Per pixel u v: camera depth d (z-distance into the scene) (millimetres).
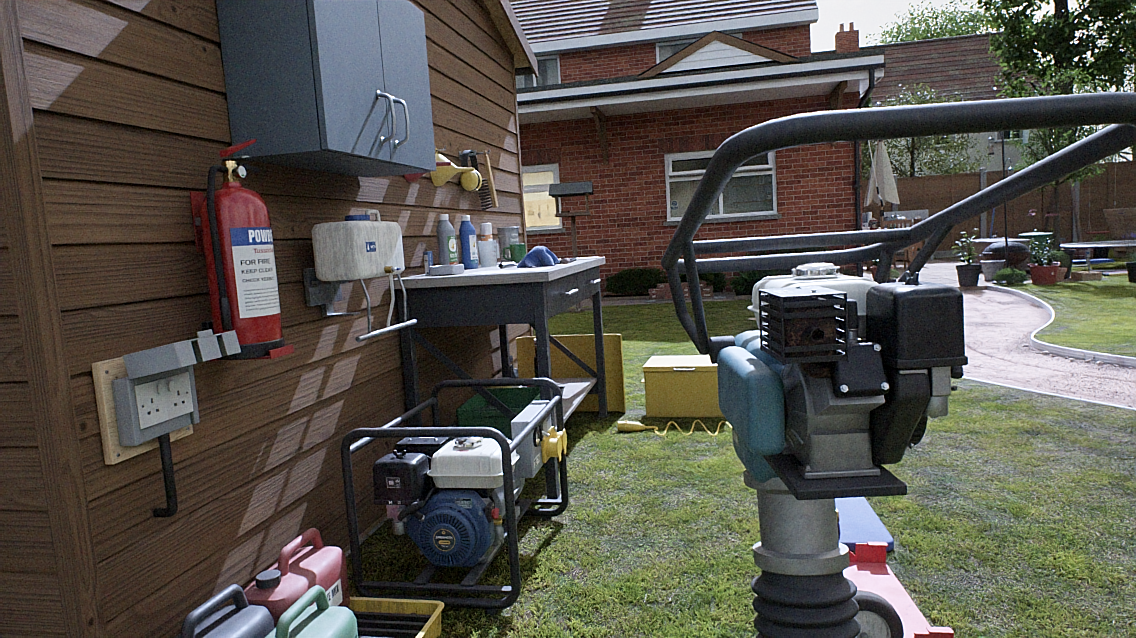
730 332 6521
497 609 1853
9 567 1355
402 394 2701
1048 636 1592
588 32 15403
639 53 15348
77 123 1373
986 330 6124
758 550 1220
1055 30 16498
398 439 2659
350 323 2348
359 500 2365
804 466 998
